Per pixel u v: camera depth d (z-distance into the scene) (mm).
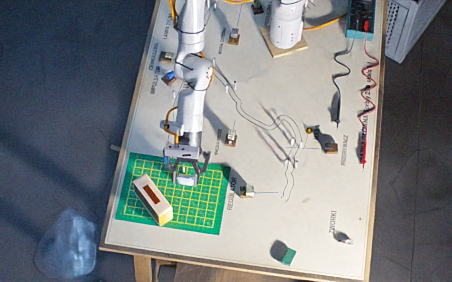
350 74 2781
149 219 2523
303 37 2832
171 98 2723
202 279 2964
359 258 2481
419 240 3379
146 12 3877
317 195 2575
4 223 3373
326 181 2597
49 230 3365
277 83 2758
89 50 3772
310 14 2892
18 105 3632
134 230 2508
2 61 3738
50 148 3538
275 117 2698
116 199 2554
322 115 2706
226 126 2679
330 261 2475
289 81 2763
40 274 3276
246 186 2550
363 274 2458
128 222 2520
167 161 2519
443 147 3581
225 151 2638
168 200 2554
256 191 2577
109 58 3754
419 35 3831
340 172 2612
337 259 2479
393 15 3562
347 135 2674
